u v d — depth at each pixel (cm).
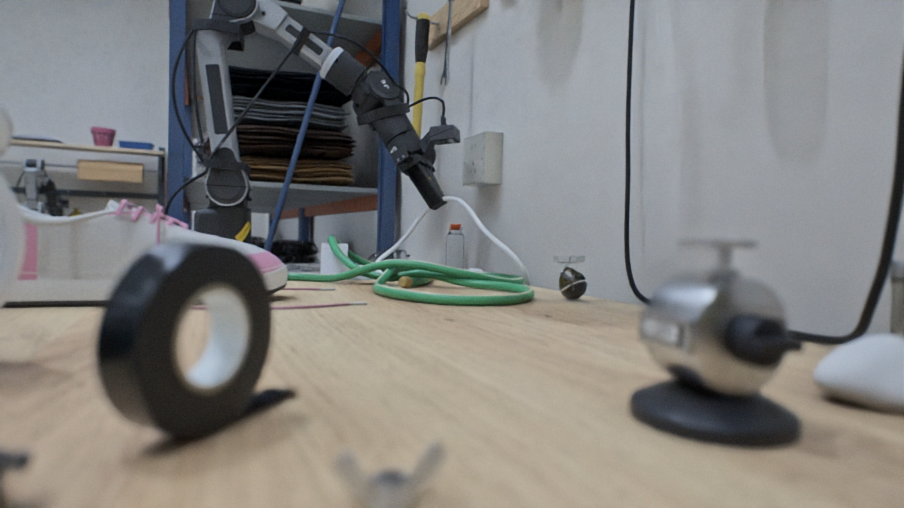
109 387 16.5
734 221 53.0
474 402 23.9
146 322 16.3
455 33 111.4
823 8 45.7
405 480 14.6
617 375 29.3
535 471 17.0
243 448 18.2
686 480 16.7
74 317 42.5
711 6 55.7
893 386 23.8
